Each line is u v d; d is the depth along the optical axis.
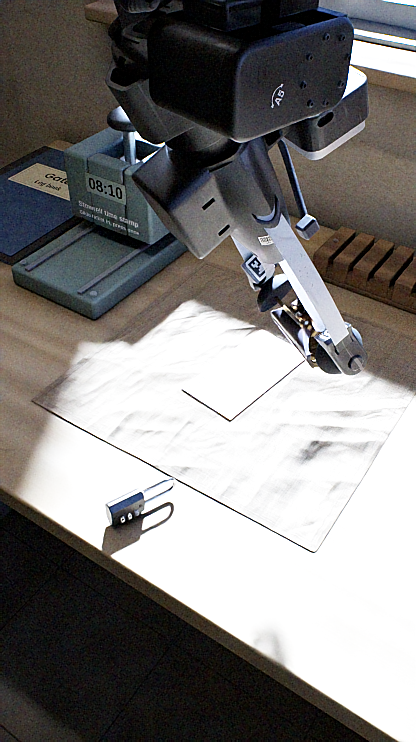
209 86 0.267
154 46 0.280
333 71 0.292
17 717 1.246
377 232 1.038
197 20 0.272
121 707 1.261
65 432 0.745
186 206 0.359
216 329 0.880
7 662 1.321
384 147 0.957
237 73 0.255
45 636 1.361
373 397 0.790
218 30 0.265
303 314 0.550
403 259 0.936
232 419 0.760
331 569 0.623
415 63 0.870
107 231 1.002
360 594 0.605
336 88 0.299
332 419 0.763
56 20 1.162
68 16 1.142
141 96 0.309
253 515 0.665
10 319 0.892
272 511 0.668
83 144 0.941
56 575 1.462
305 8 0.286
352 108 0.379
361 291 0.937
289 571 0.621
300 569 0.623
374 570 0.623
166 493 0.674
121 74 0.316
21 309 0.909
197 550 0.636
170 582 0.612
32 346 0.852
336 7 0.980
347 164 1.003
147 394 0.789
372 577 0.618
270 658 0.562
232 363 0.827
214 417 0.762
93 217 0.972
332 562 0.629
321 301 0.438
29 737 1.221
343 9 0.976
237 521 0.661
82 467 0.709
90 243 0.977
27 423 0.754
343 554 0.635
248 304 0.921
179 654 1.336
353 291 0.945
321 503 0.676
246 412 0.769
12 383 0.802
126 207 0.920
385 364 0.833
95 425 0.751
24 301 0.922
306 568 0.624
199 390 0.791
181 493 0.685
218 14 0.262
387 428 0.754
